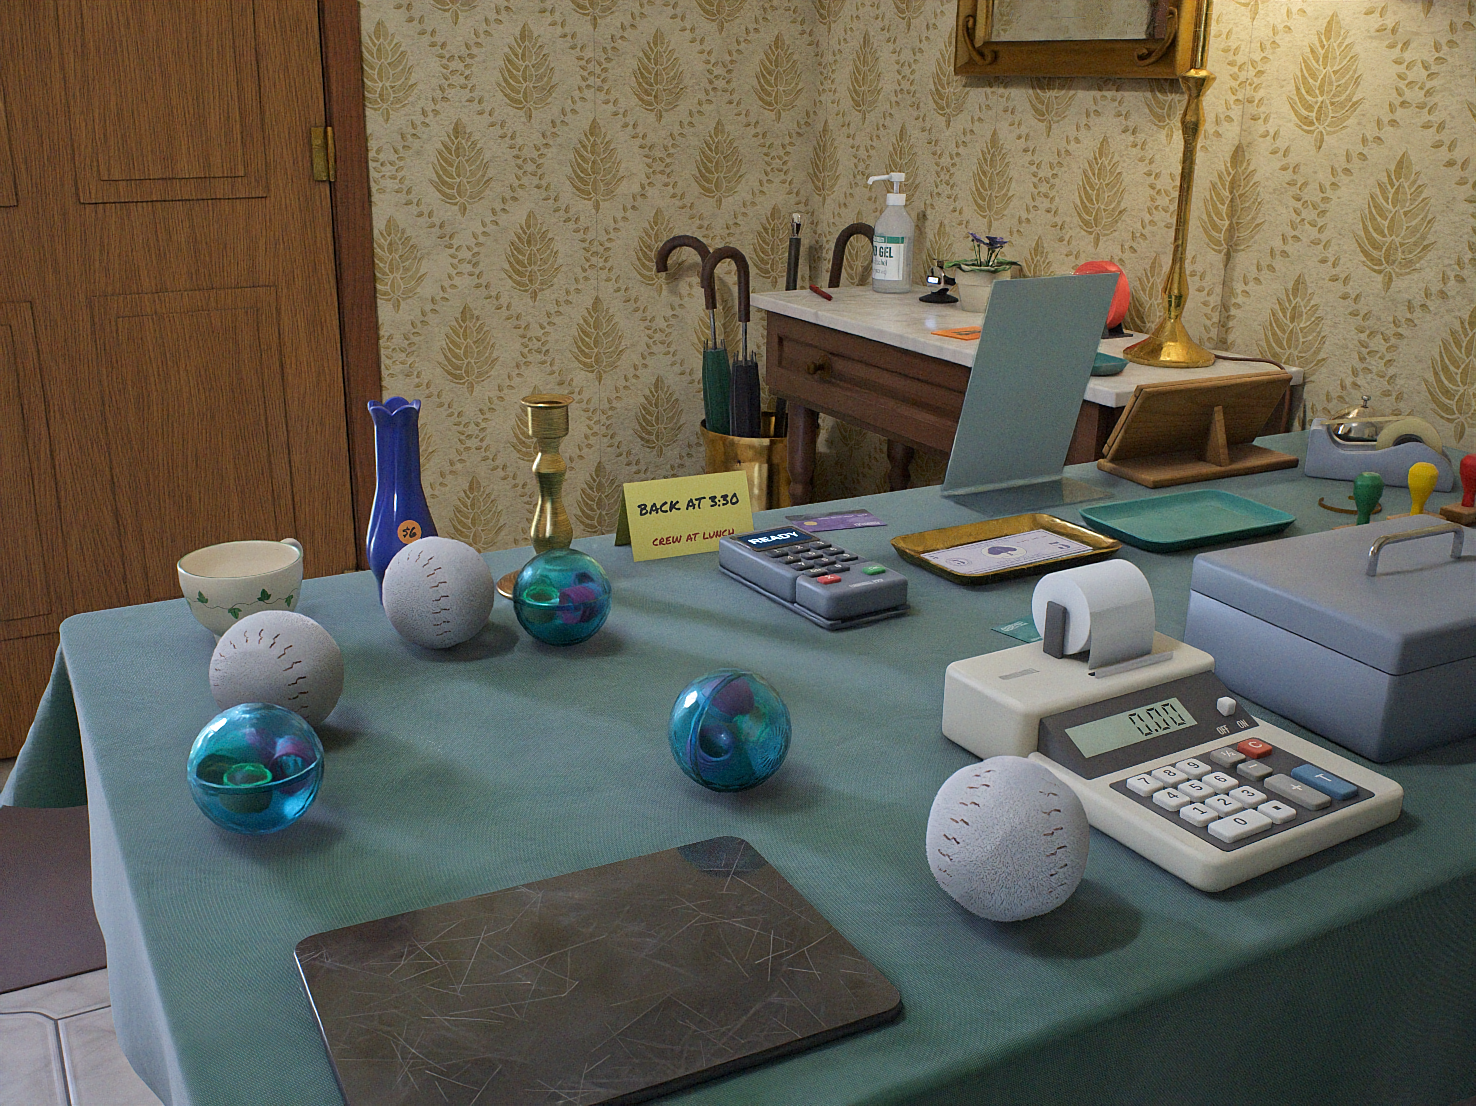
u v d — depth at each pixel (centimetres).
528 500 280.5
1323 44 180.7
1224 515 140.3
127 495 243.0
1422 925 76.7
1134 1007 66.5
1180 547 129.6
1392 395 179.5
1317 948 72.5
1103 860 78.4
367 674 101.6
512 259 264.9
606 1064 60.5
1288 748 86.5
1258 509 140.0
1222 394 155.2
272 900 73.6
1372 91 175.6
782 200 289.0
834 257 266.6
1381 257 178.0
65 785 114.5
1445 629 88.6
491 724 94.1
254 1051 62.1
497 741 91.7
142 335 236.6
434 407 265.8
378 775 87.0
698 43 270.5
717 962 67.6
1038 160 230.8
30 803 114.7
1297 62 184.6
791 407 253.1
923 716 96.1
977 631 111.0
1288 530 137.2
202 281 239.5
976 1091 62.5
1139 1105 69.2
